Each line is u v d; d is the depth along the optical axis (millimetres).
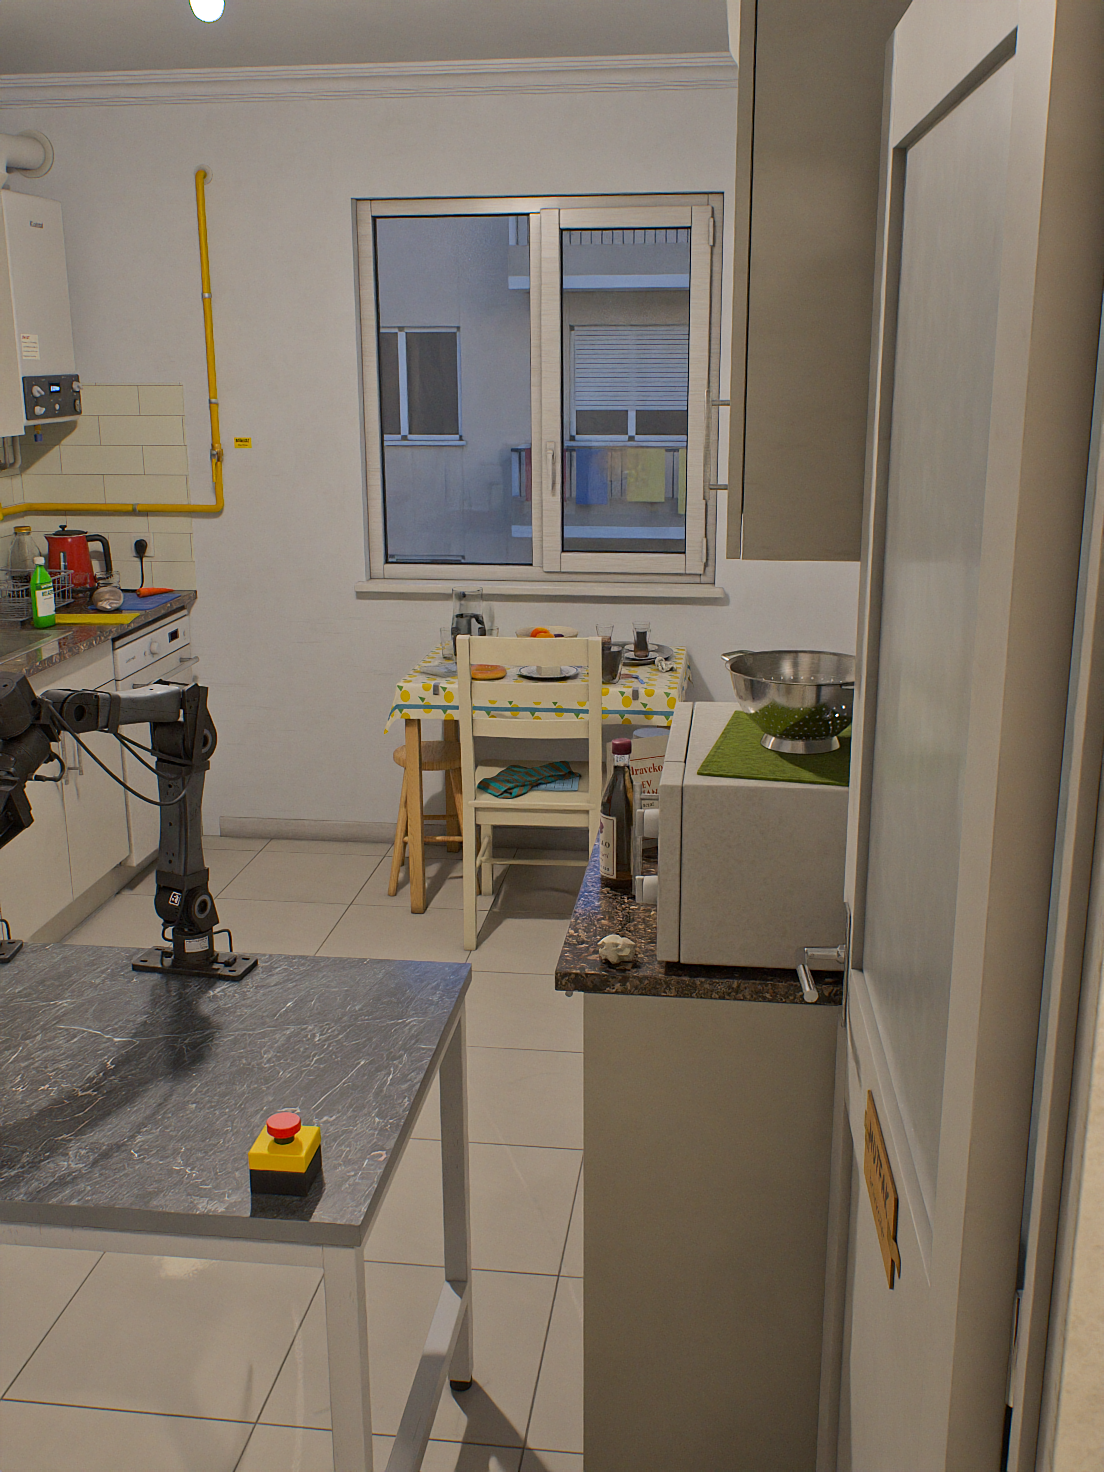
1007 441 916
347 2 3656
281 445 4902
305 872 4925
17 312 4420
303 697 5121
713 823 1915
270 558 5007
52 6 3681
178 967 2294
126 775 4604
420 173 4618
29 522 5082
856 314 1716
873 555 1599
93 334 4890
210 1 2667
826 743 2032
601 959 2019
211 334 4790
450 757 4666
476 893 4282
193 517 5006
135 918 4540
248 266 4764
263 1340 2614
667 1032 1984
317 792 5206
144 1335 2629
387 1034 2092
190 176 4715
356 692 5090
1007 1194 1001
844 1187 1799
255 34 4028
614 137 4515
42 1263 2838
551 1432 2390
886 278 1524
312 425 4870
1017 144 904
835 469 1765
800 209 1695
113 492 5013
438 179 4616
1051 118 827
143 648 4688
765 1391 2108
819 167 1681
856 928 1711
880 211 1578
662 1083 2004
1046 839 934
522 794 4259
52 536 4876
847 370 1734
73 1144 1809
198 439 4934
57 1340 2618
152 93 4645
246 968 2293
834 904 1921
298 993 2226
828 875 1912
